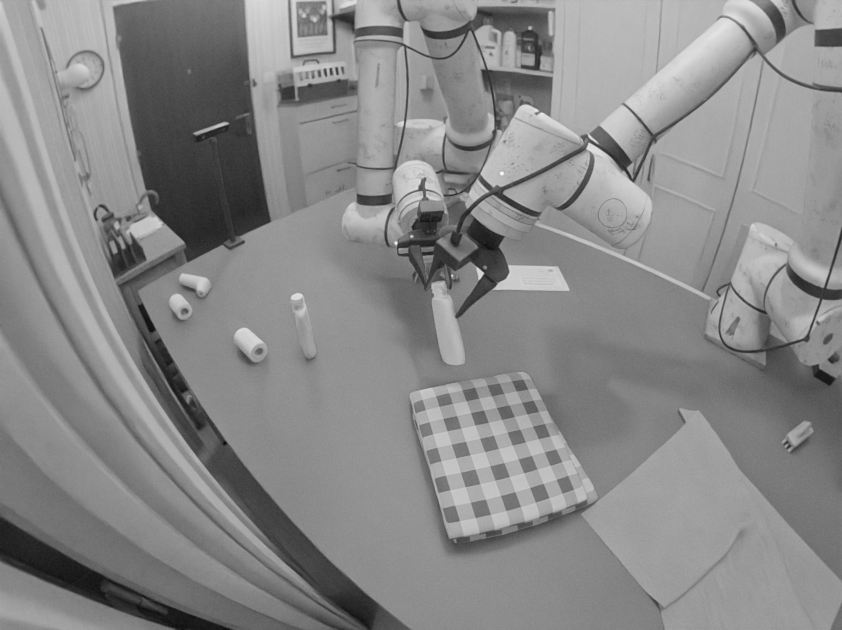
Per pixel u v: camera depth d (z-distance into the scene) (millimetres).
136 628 164
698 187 1031
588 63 1066
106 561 168
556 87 1208
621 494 506
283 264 1057
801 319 473
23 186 89
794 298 482
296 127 2476
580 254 1088
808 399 585
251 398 677
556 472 504
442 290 614
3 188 81
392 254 1081
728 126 838
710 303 870
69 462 129
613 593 382
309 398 682
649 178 1130
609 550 436
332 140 2746
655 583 376
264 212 2898
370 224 898
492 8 1540
